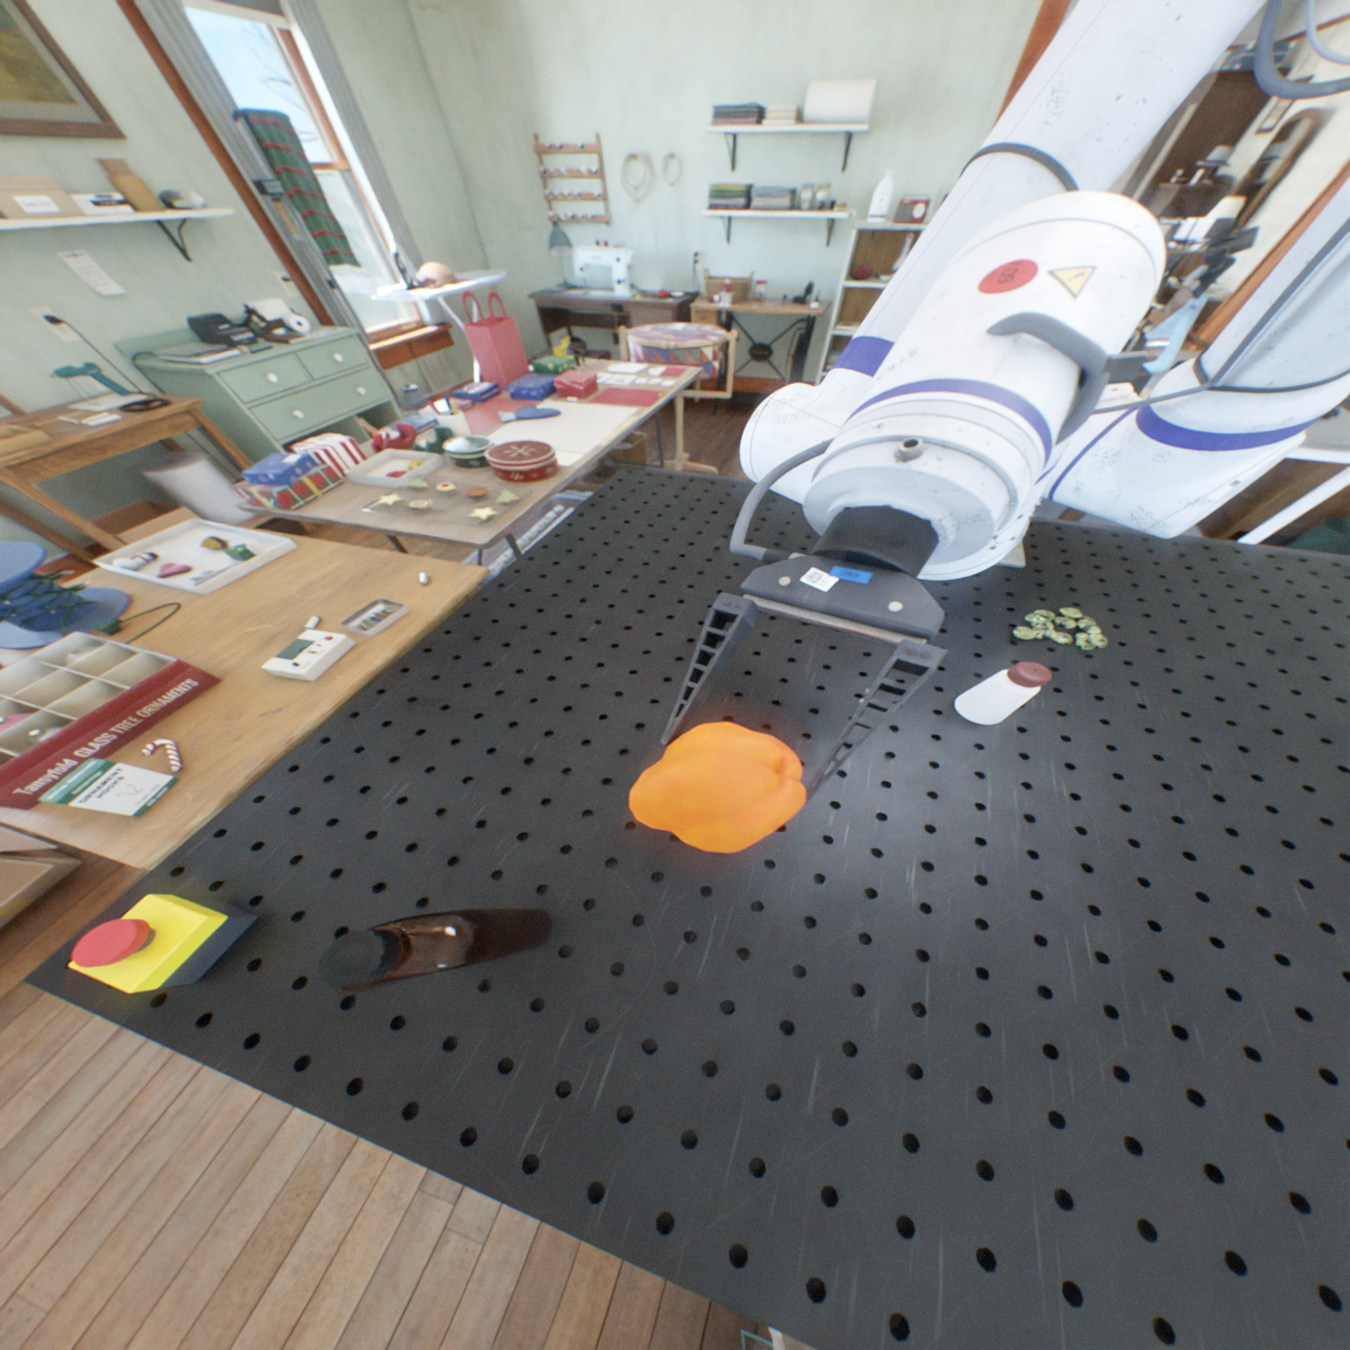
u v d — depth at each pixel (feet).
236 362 6.067
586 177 8.940
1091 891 1.410
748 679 1.993
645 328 7.211
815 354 10.709
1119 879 1.434
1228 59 14.182
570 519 2.898
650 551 2.658
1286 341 1.300
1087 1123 1.067
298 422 6.996
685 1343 2.390
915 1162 1.024
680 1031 1.179
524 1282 2.520
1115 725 1.832
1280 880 1.433
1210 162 14.029
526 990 1.237
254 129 5.742
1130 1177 1.010
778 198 8.153
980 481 0.582
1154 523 1.904
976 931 1.335
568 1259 2.573
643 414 5.262
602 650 2.111
